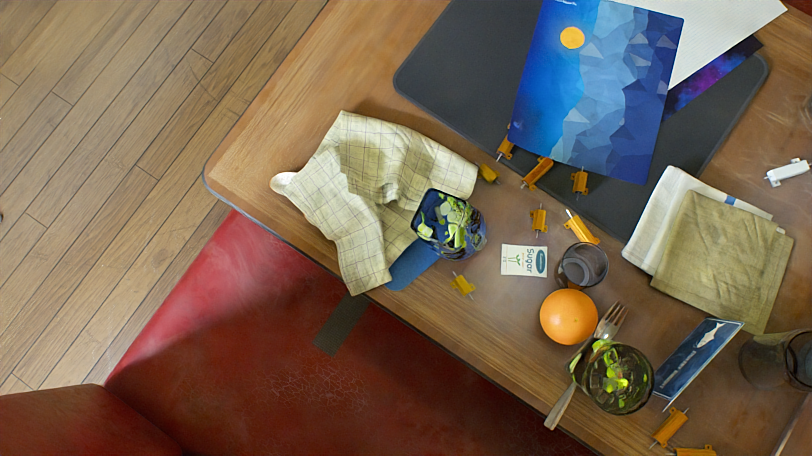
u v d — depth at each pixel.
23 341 1.772
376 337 1.284
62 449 0.965
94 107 1.910
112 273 1.802
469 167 1.021
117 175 1.862
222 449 1.254
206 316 1.311
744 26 1.072
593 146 1.037
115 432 1.114
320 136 1.065
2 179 1.874
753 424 0.944
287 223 1.036
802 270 0.988
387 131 1.041
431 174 1.034
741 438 0.941
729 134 1.037
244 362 1.286
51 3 1.989
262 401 1.268
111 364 1.749
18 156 1.887
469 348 0.983
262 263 1.330
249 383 1.277
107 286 1.795
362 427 1.249
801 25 1.072
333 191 1.016
